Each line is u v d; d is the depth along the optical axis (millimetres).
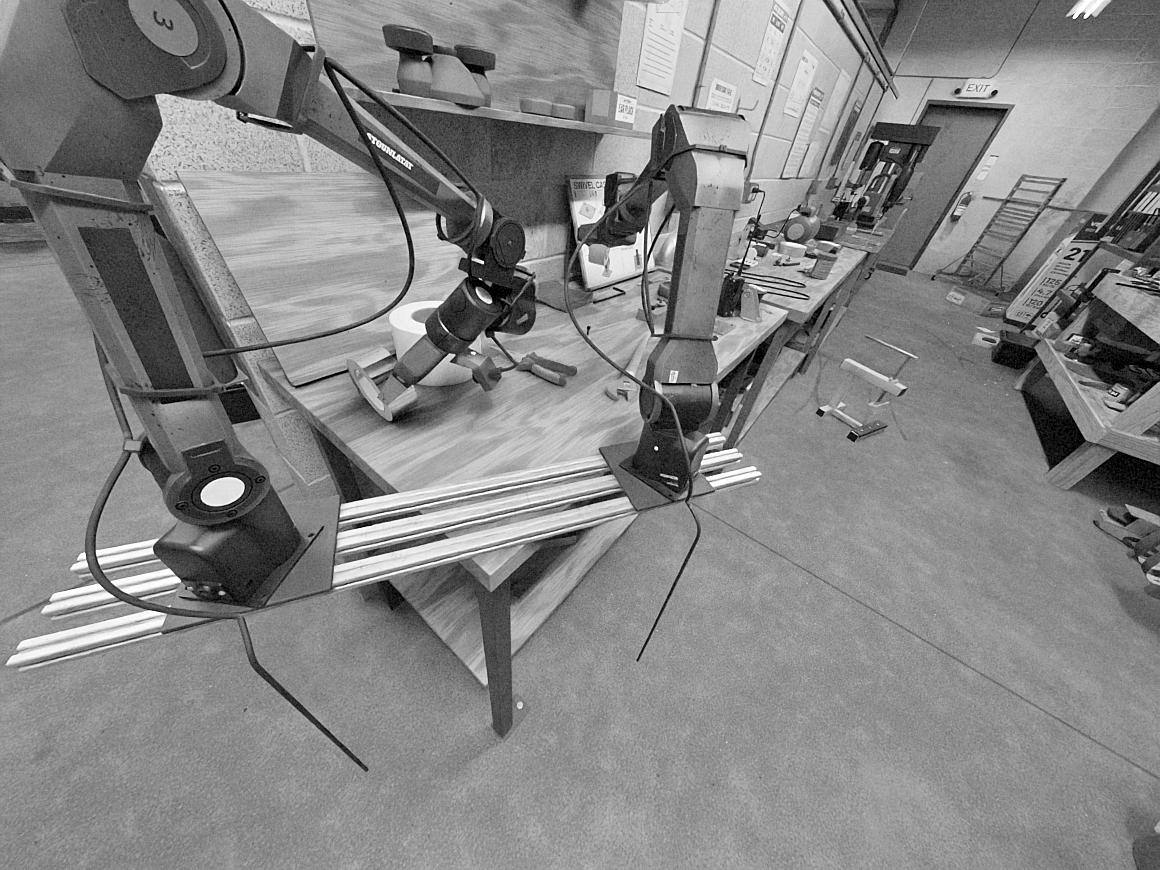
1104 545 1846
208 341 682
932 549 1709
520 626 969
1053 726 1197
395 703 1062
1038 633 1442
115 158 201
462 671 1139
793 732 1109
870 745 1105
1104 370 2586
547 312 1047
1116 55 4642
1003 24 5016
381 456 556
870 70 3158
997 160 5517
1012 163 5448
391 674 1114
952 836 972
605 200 733
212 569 317
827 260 1616
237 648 1125
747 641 1300
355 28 612
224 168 578
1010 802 1038
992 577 1624
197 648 1114
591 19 932
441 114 778
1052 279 4275
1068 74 4887
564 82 953
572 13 887
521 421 656
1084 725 1209
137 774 904
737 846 916
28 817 837
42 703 985
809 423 2416
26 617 1130
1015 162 5429
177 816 859
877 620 1412
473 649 916
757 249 1889
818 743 1095
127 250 220
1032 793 1059
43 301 2581
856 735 1120
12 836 815
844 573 1558
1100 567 1733
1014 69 5111
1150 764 1145
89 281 215
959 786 1053
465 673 1136
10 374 1966
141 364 245
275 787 911
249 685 1059
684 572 1482
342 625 1203
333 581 385
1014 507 1994
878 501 1918
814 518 1780
